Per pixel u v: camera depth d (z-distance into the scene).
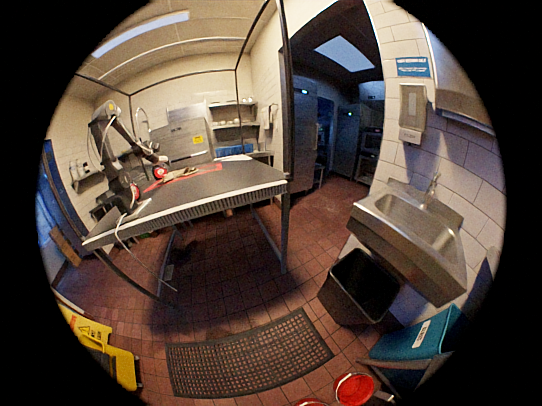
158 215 0.268
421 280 0.107
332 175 3.170
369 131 1.761
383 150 0.374
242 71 1.206
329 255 1.039
